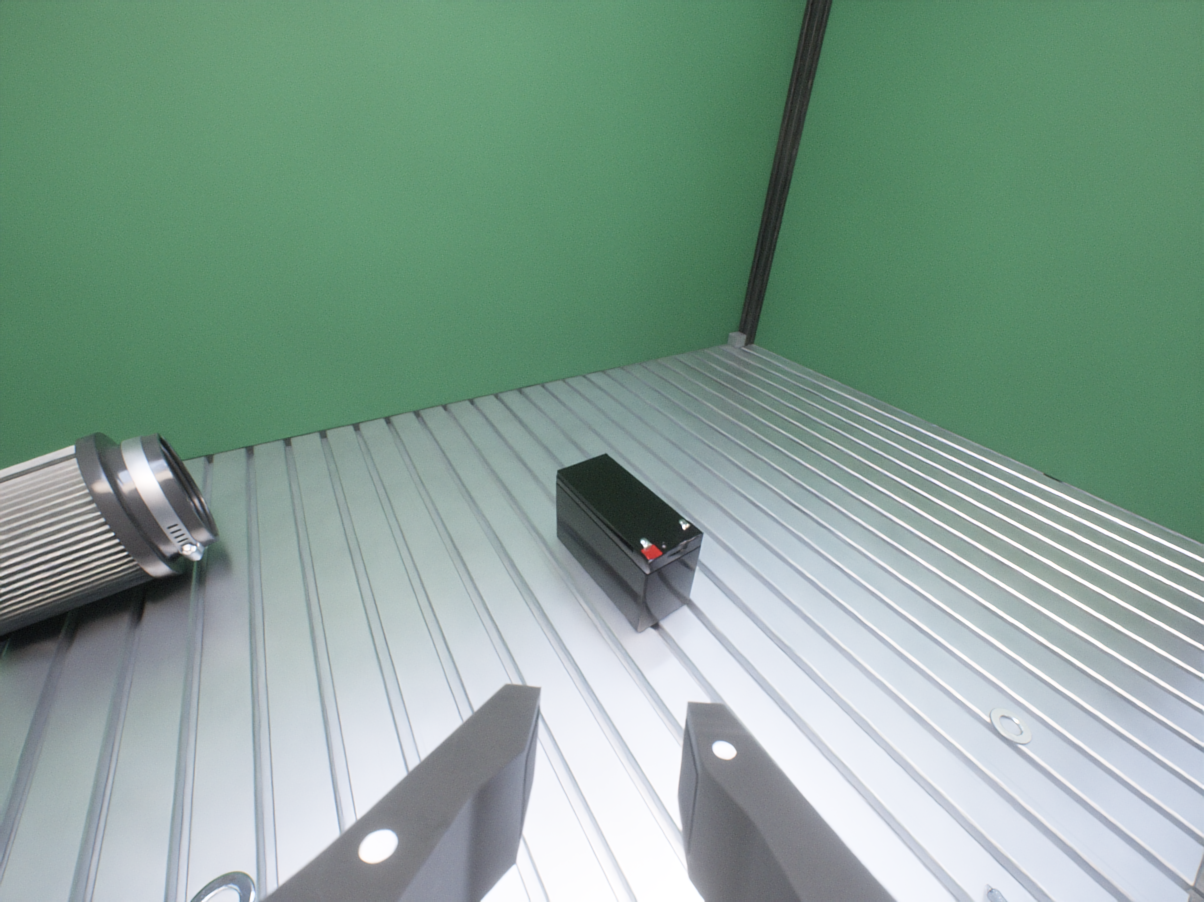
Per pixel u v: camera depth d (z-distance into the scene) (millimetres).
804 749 359
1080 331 630
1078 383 645
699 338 1029
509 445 693
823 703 390
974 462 718
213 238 526
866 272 842
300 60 497
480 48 575
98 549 376
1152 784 352
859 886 72
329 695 385
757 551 533
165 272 518
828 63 805
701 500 604
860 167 805
